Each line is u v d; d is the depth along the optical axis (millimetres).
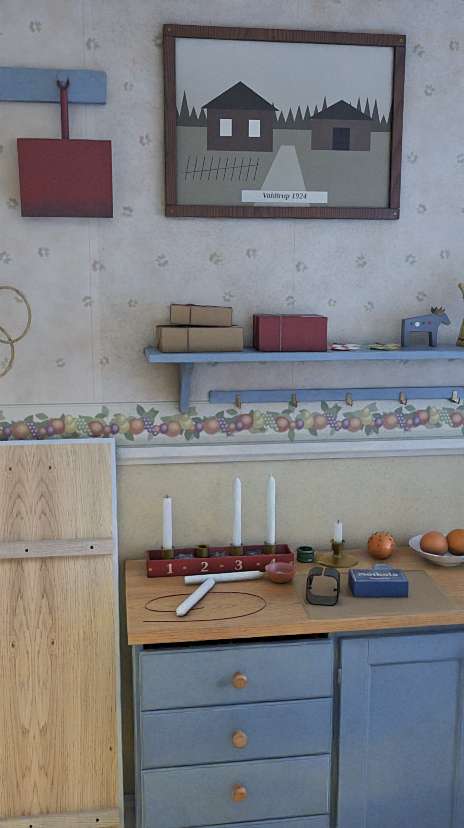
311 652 1811
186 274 2065
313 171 2056
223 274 2079
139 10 1942
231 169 2026
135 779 2128
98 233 2017
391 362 2185
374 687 1857
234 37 1965
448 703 1893
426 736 1899
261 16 1985
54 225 1998
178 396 2116
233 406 2142
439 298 2174
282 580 1965
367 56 2027
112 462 2060
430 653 1856
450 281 2171
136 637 1714
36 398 2064
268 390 2141
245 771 1838
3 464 2021
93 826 1963
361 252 2122
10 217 1980
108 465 2058
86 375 2072
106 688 2014
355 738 1865
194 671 1778
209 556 2080
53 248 2007
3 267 1997
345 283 2130
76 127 1967
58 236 2004
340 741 1860
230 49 1976
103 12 1932
